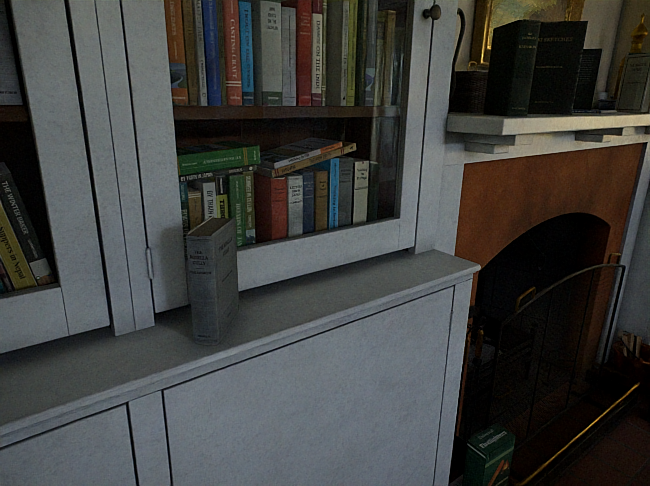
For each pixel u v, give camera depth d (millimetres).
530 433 1796
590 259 2025
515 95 1055
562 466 1598
